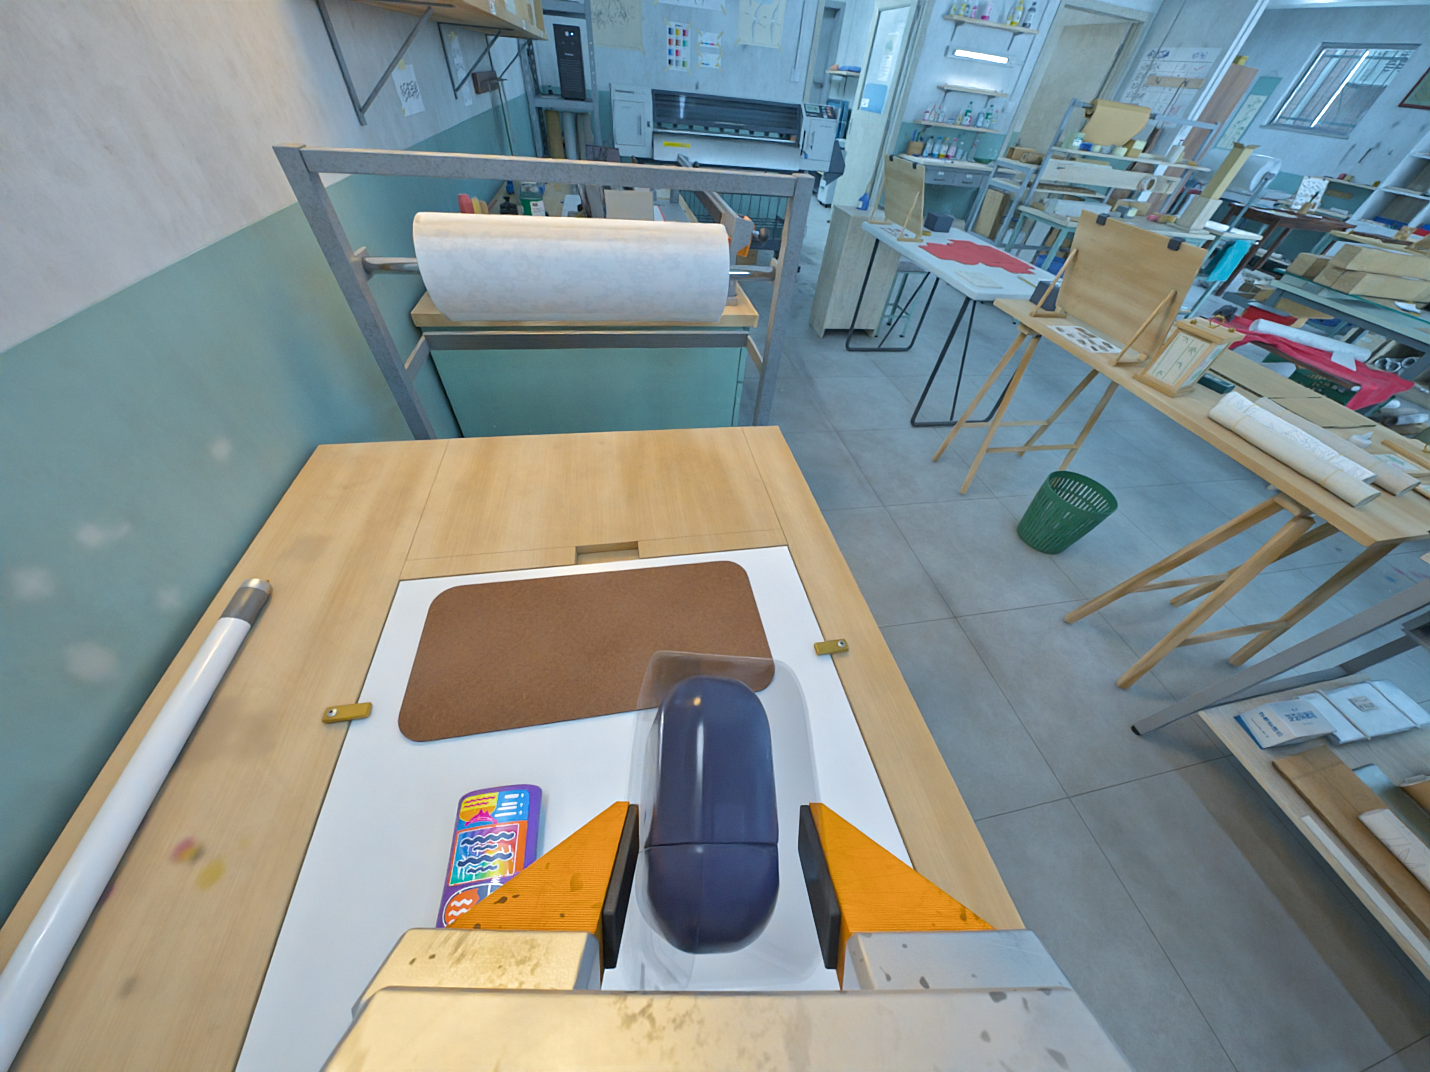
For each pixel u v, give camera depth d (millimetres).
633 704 428
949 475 2176
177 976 281
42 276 351
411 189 1072
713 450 726
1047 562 1816
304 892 316
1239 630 1336
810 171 3876
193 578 461
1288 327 2328
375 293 873
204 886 313
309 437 656
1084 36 4758
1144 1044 876
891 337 3324
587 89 3933
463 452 673
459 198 943
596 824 85
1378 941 1015
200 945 292
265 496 566
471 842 322
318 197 591
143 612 409
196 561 466
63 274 366
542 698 425
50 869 310
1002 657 1488
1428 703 1487
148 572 417
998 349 3344
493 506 600
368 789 364
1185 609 1699
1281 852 1137
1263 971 966
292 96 669
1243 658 1496
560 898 69
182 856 323
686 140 3230
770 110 3425
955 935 62
